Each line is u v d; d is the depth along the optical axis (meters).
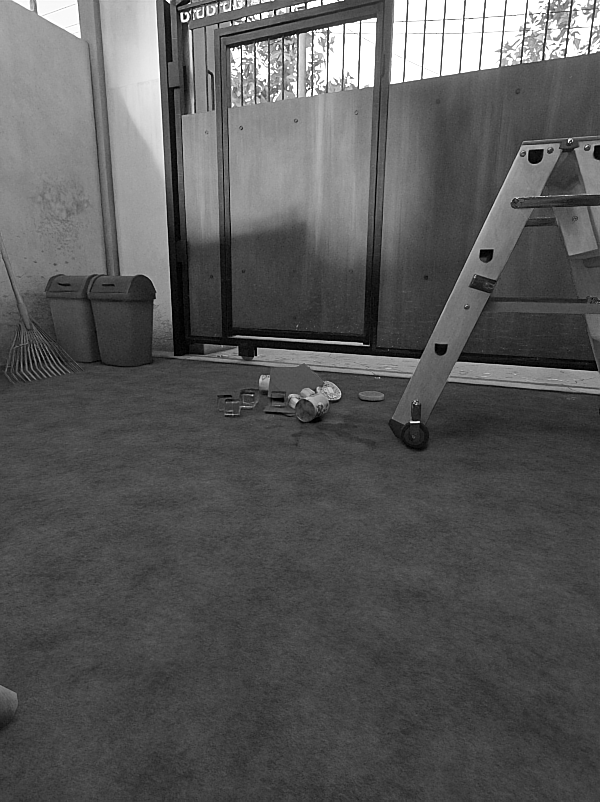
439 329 1.298
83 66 2.842
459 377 2.346
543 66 1.952
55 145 2.730
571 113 1.945
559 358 2.144
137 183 2.989
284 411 1.699
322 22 2.245
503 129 2.051
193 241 2.772
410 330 2.383
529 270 2.123
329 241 2.453
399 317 2.392
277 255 2.584
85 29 2.852
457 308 1.272
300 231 2.503
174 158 2.711
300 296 2.582
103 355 2.630
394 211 2.298
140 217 3.033
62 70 2.721
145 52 2.781
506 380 2.268
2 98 2.434
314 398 1.604
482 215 2.151
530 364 2.196
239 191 2.596
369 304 2.435
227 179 2.602
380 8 2.137
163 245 3.008
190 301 2.868
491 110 2.054
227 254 2.697
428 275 2.298
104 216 3.084
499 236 1.204
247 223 2.616
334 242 2.445
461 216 2.186
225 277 2.733
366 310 2.447
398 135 2.222
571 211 1.475
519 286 2.152
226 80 2.489
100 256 3.102
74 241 2.911
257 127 2.478
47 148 2.687
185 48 2.626
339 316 2.515
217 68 2.494
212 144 2.599
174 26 2.540
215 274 2.759
